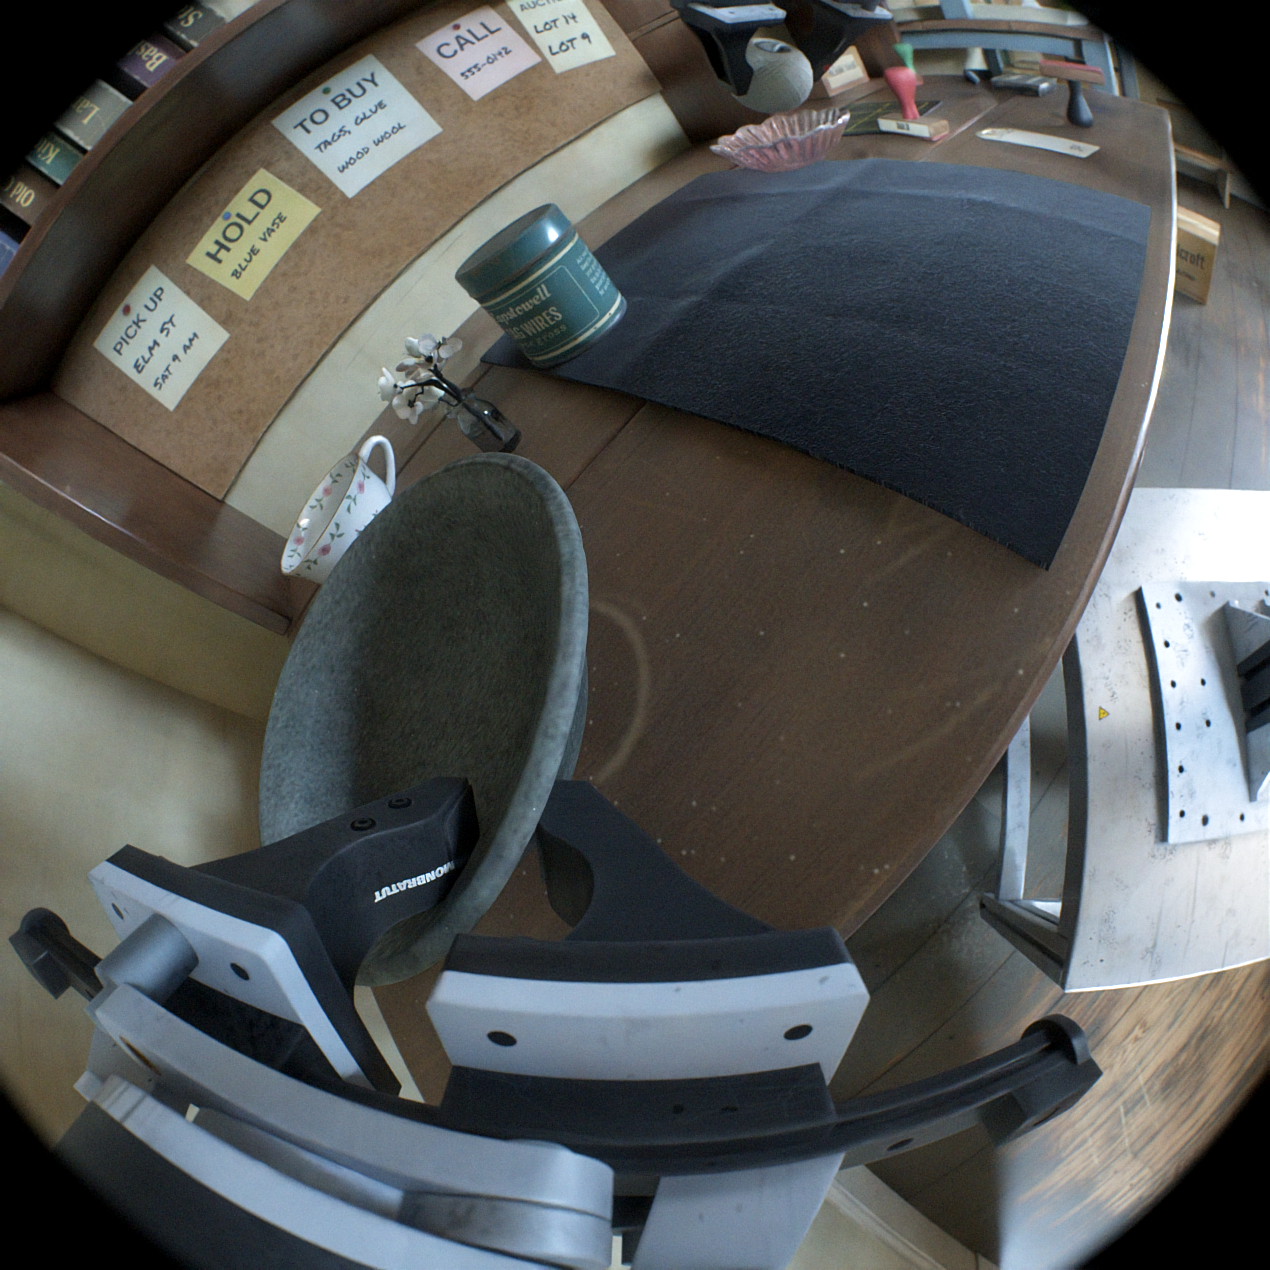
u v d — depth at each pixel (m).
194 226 0.226
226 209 0.237
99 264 0.162
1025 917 0.345
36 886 0.152
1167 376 0.589
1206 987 0.252
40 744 0.232
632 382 0.226
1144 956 0.171
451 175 0.349
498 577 0.185
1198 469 0.521
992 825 0.616
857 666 0.127
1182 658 0.225
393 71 0.227
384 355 0.450
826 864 0.111
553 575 0.110
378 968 0.089
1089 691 0.278
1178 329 0.568
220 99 0.120
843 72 0.339
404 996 0.158
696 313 0.224
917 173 0.195
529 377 0.303
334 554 0.240
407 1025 0.152
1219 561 0.220
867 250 0.184
